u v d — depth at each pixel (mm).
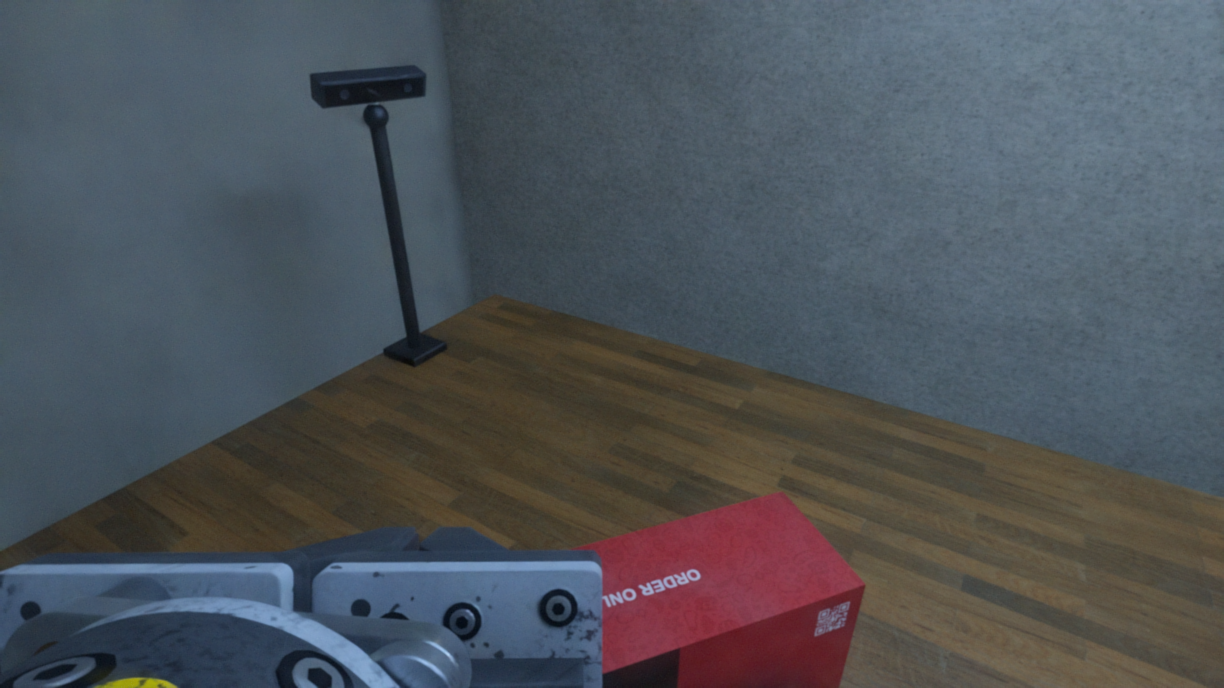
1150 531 583
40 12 707
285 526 594
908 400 996
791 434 713
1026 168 795
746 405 764
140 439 905
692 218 1064
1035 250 826
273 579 96
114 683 54
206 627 66
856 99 863
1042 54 742
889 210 898
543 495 629
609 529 588
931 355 950
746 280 1058
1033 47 744
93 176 784
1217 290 746
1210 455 816
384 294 1211
